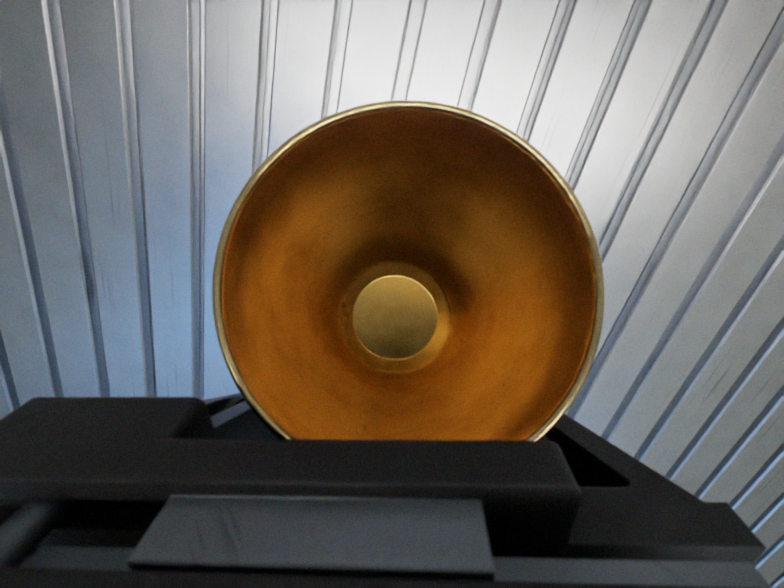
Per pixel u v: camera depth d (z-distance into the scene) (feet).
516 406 0.281
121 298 0.957
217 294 0.236
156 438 0.167
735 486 1.202
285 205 0.297
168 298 0.955
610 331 1.017
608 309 0.947
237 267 0.261
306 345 0.400
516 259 0.355
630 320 0.959
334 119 0.255
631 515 0.207
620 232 0.864
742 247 0.874
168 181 0.833
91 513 0.169
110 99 0.767
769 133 0.772
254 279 0.289
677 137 0.779
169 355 1.028
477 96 0.753
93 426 0.175
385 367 0.516
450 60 0.728
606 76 0.768
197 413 0.188
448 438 0.292
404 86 0.782
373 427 0.327
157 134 0.793
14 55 0.737
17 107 0.776
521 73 0.735
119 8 0.707
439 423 0.335
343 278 0.506
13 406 1.123
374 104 0.256
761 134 0.773
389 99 0.758
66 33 0.720
